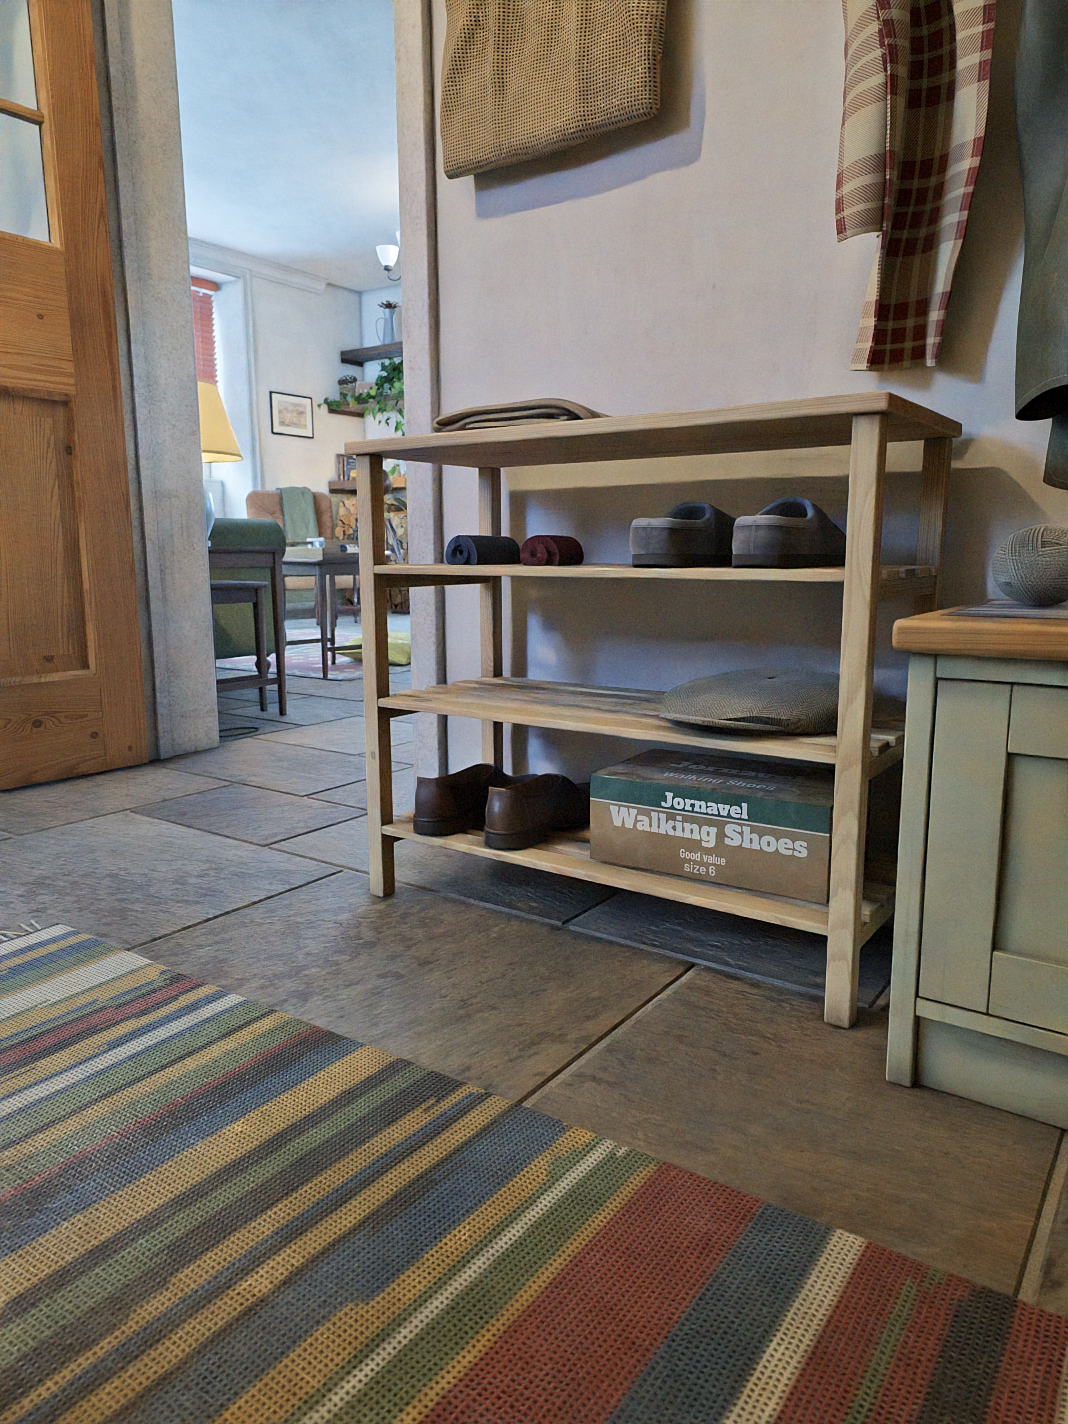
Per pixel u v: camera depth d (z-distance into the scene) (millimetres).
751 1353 616
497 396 1603
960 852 873
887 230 1130
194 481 2406
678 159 1370
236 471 7673
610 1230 725
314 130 5133
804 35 1253
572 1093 923
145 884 1502
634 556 1132
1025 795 844
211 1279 679
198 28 4147
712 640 1438
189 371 2369
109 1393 591
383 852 1428
